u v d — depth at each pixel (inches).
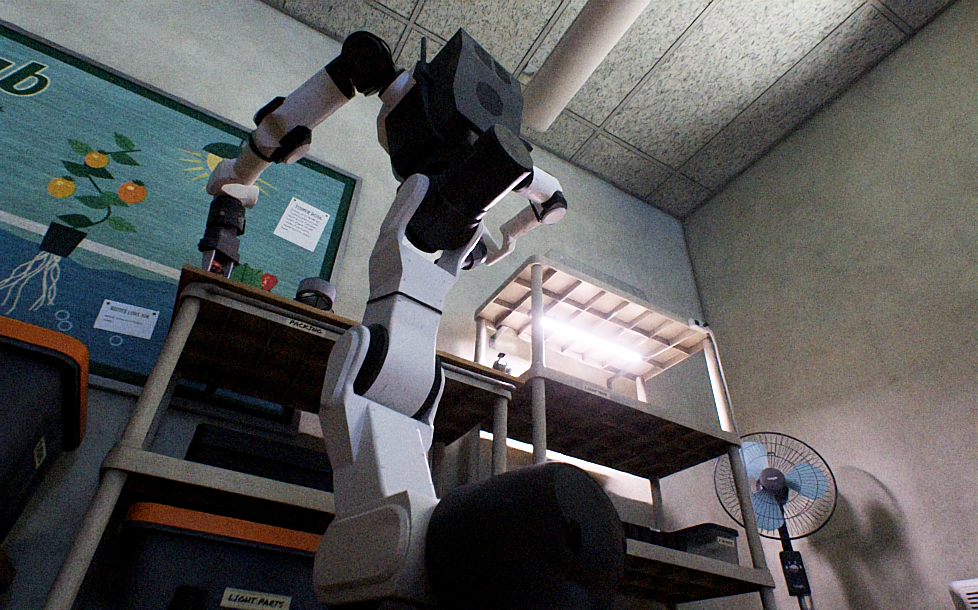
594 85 120.36
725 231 134.32
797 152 123.09
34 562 52.02
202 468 44.30
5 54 76.53
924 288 90.63
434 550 23.02
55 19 84.21
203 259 54.95
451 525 22.96
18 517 47.96
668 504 95.09
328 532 27.98
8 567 43.47
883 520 84.68
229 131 88.90
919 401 85.80
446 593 21.75
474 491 23.64
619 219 134.91
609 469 92.59
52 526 53.97
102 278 67.62
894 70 108.80
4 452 37.01
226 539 43.41
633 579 72.24
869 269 99.78
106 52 85.72
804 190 118.00
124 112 81.13
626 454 87.66
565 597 19.26
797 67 114.26
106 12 89.73
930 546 78.52
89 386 61.59
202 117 87.68
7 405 37.57
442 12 109.99
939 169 94.90
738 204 133.54
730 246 131.24
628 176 139.39
